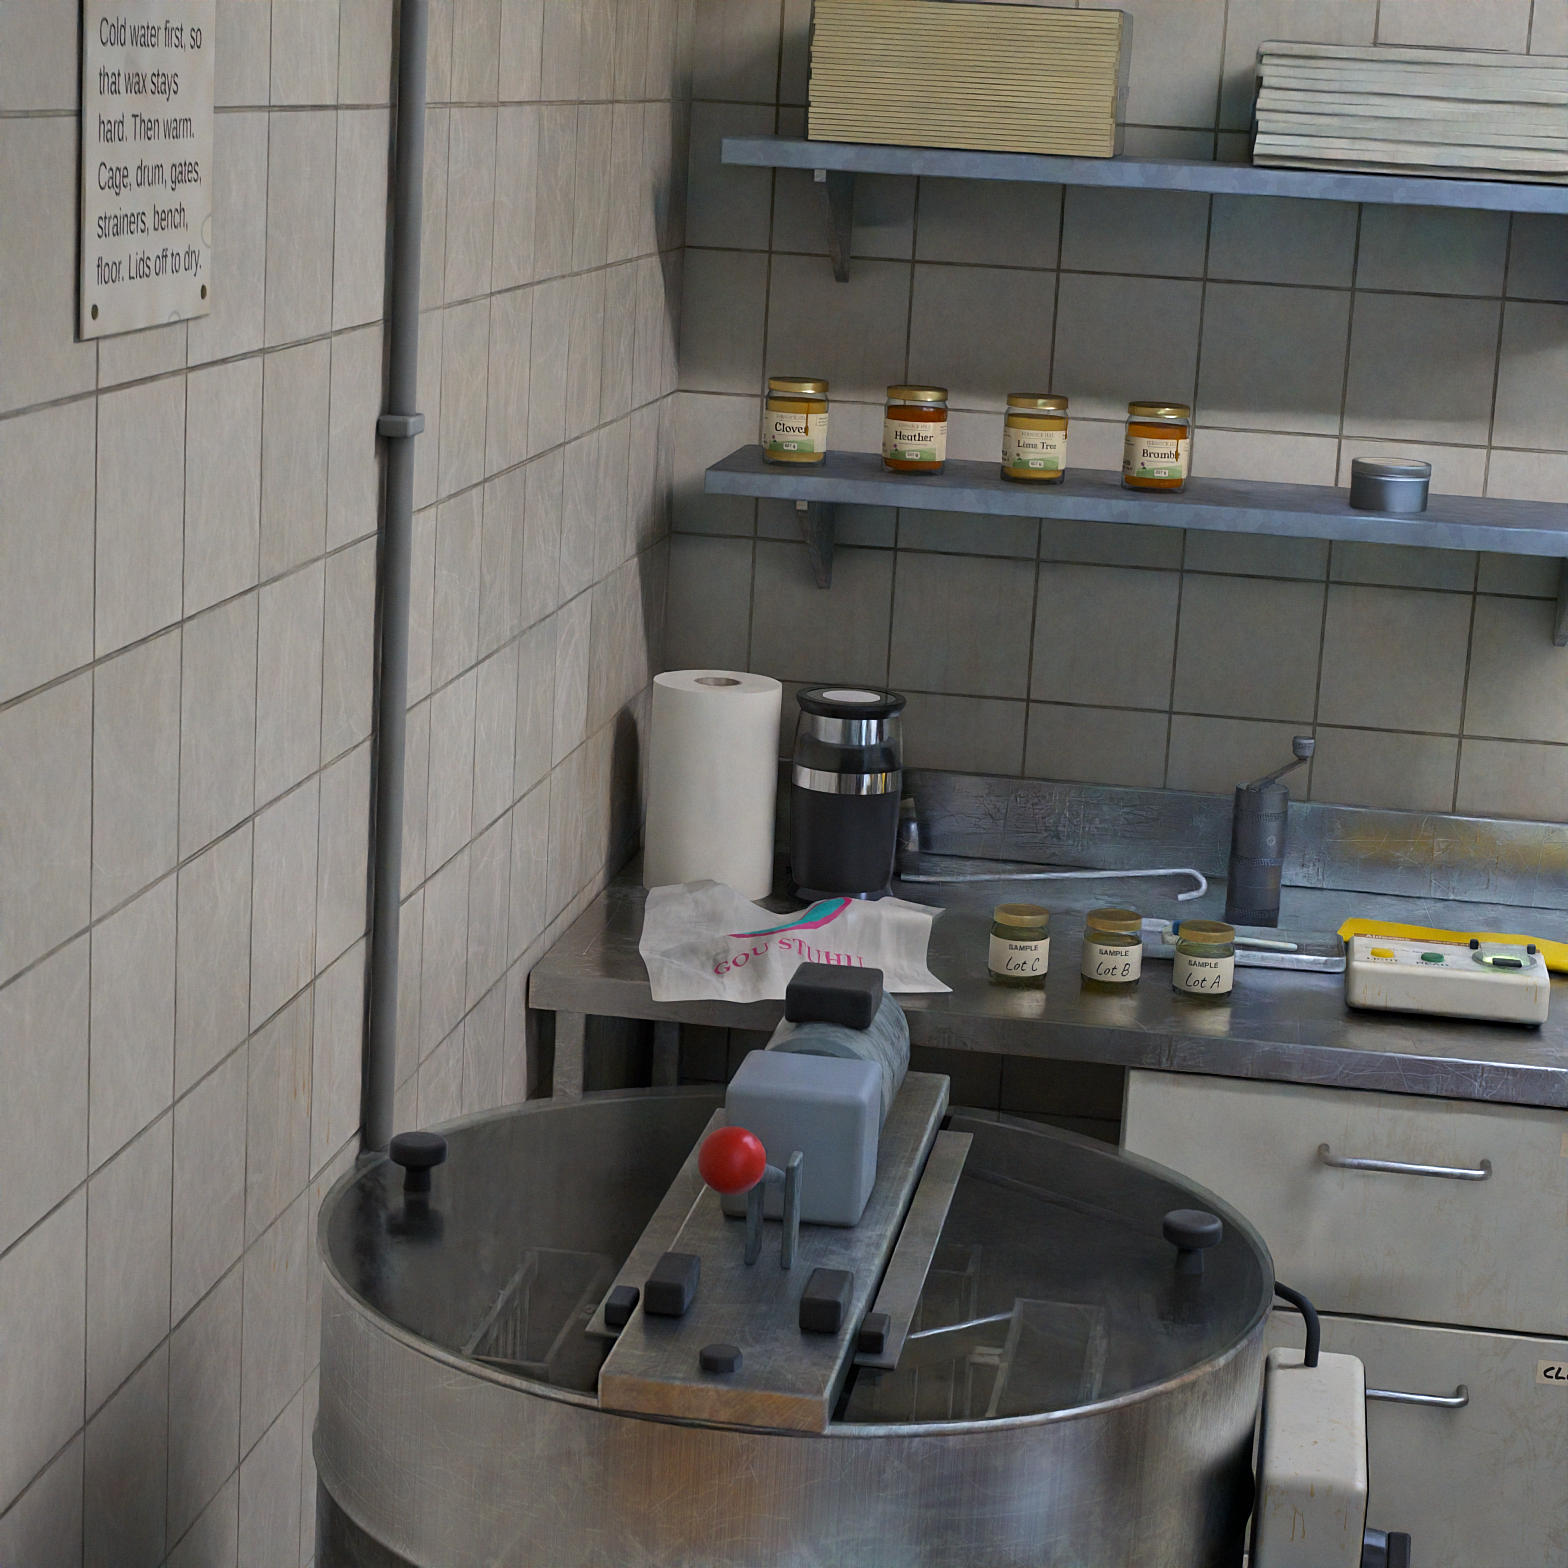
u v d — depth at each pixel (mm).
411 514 2445
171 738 2025
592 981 3063
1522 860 3517
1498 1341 3006
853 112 3280
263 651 2194
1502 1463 3028
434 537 2608
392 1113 2539
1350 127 3210
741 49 3494
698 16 3494
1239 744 3559
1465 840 3522
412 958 2652
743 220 3529
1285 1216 3013
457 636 2708
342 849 2423
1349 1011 3090
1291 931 3312
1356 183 3190
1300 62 3213
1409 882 3540
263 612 2186
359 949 2492
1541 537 3229
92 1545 2007
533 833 3053
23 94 1709
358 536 2394
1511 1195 2978
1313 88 3210
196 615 2052
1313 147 3218
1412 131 3201
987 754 3602
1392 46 3396
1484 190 3173
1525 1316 2998
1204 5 3416
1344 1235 3008
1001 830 3595
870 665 3603
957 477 3380
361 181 2326
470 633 2750
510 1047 3034
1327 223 3440
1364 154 3210
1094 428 3517
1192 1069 2994
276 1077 2306
